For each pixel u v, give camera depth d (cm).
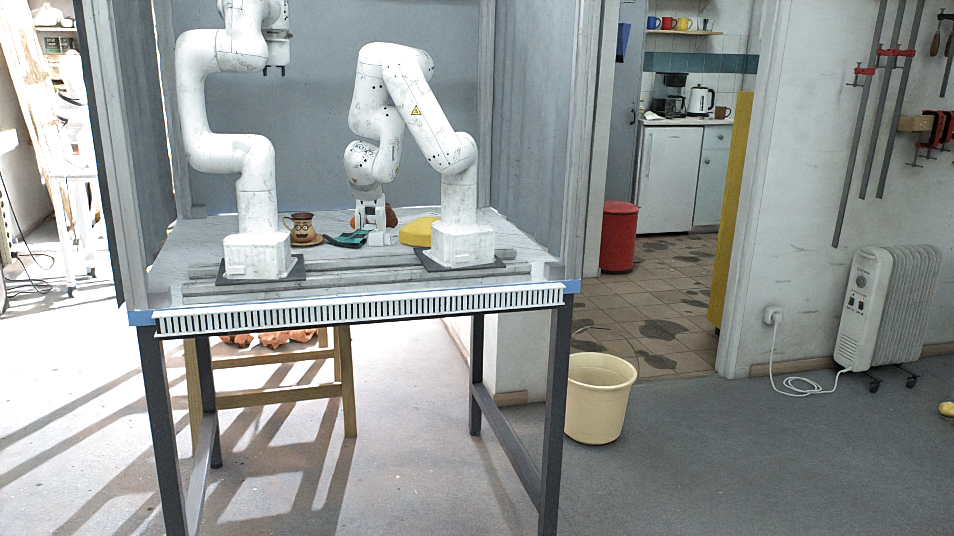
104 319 348.9
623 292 405.0
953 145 293.2
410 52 137.0
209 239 183.6
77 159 390.5
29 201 504.6
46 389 278.2
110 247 131.4
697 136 505.2
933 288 287.8
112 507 209.2
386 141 149.5
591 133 148.2
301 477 226.2
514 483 225.7
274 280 139.7
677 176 511.2
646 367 310.2
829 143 276.2
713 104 530.2
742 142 315.1
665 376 302.0
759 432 259.1
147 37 179.6
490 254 153.0
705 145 510.2
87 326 340.0
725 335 298.1
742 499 220.0
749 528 206.6
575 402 242.9
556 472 175.4
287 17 151.7
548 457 173.3
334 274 146.5
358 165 152.3
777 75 260.6
